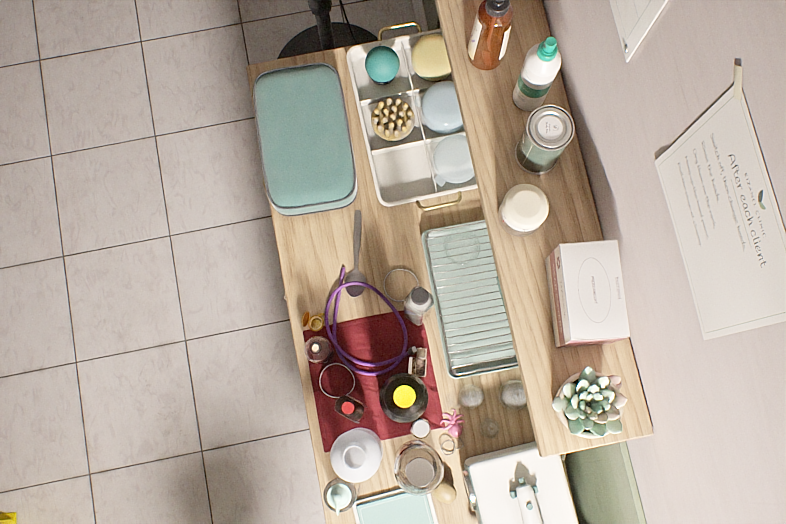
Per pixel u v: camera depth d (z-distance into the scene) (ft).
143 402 7.475
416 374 4.925
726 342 2.499
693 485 3.042
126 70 8.134
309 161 4.948
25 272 7.716
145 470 7.353
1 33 8.211
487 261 5.067
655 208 2.872
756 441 2.424
